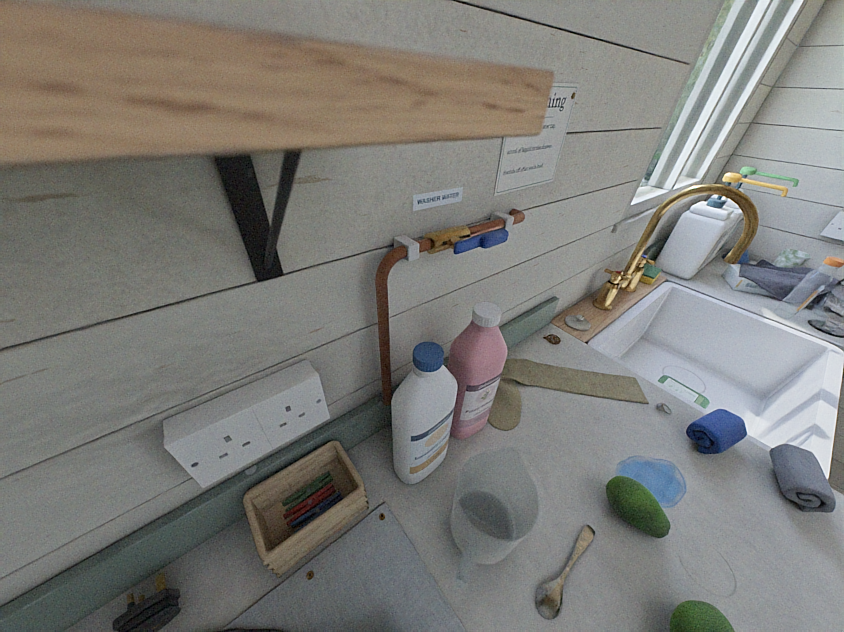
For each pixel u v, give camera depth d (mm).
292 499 431
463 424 498
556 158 478
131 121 56
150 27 52
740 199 667
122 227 207
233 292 275
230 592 360
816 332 878
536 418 574
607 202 690
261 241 263
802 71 1020
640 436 555
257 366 330
